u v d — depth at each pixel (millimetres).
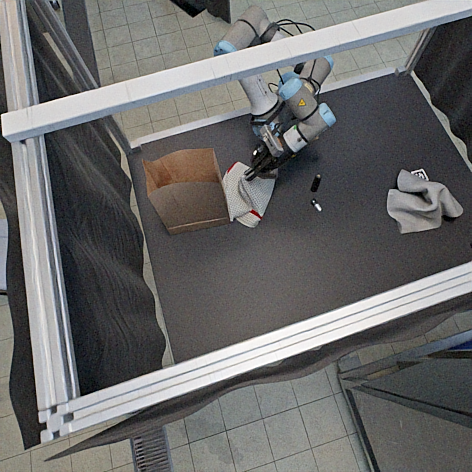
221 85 2231
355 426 1557
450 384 816
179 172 972
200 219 1042
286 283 1039
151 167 906
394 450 918
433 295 365
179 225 1050
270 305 1017
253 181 1065
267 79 2240
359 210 1114
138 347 750
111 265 755
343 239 1082
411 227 1078
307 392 1609
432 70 1216
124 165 2044
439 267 1045
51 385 349
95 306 597
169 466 1520
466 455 569
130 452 1540
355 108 1250
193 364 347
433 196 1012
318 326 358
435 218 1059
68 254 537
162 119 2150
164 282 1047
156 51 2343
